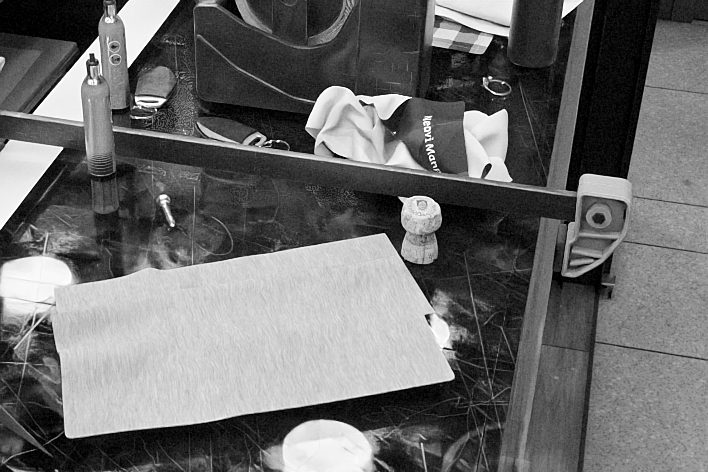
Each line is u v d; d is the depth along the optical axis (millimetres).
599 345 2297
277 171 820
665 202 2686
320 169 812
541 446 2083
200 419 659
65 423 653
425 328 725
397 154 837
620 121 2233
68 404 663
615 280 2398
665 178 2763
